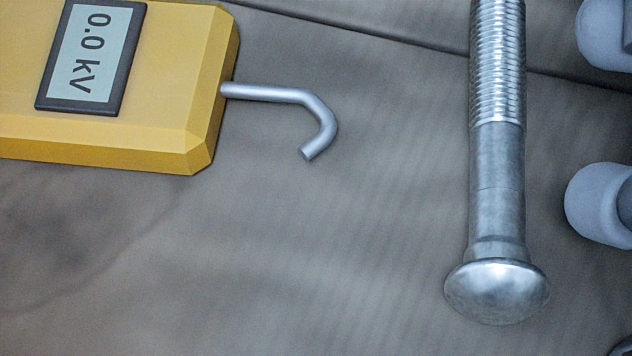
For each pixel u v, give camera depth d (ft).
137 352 1.796
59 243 1.876
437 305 1.789
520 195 1.770
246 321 1.802
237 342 1.790
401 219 1.849
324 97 1.945
